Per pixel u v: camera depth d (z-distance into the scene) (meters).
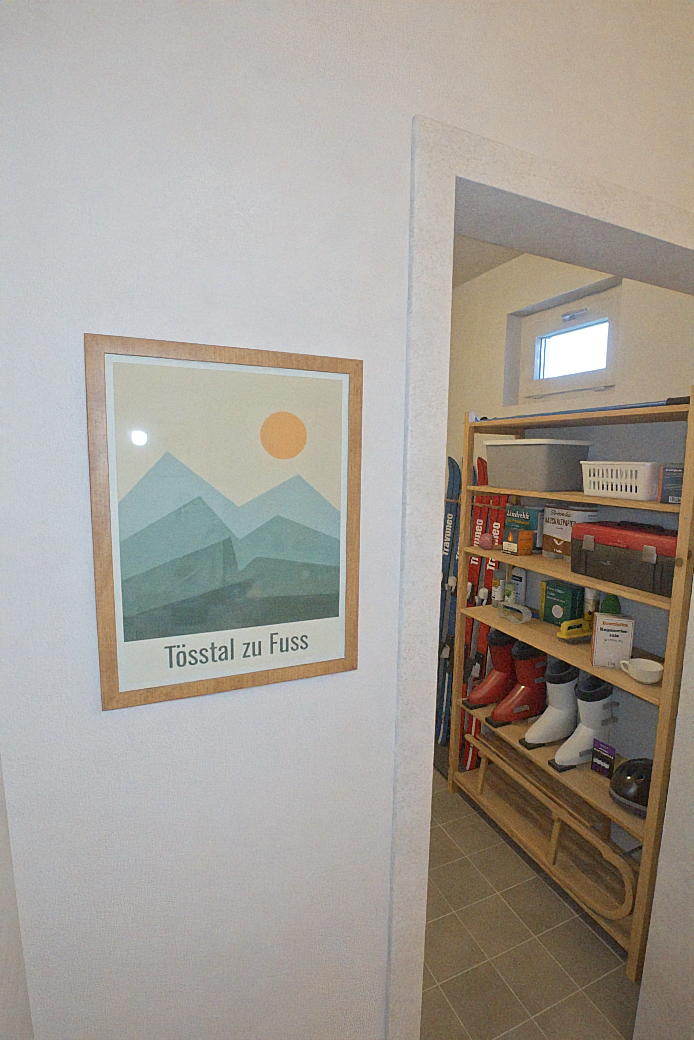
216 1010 0.652
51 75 0.460
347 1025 0.746
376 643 0.683
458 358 2.822
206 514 0.555
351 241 0.601
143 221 0.508
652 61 0.763
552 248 0.848
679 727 1.210
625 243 0.818
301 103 0.557
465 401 2.779
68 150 0.474
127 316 0.513
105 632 0.522
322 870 0.693
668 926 1.241
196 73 0.510
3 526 0.491
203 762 0.604
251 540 0.579
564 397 2.270
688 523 1.354
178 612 0.555
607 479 1.678
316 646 0.629
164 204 0.514
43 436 0.496
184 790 0.598
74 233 0.485
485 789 2.340
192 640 0.565
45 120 0.463
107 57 0.476
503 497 2.482
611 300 2.002
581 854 1.945
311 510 0.605
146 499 0.528
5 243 0.463
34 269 0.475
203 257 0.536
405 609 0.681
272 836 0.654
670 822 1.235
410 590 0.681
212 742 0.606
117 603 0.528
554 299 2.205
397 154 0.611
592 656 1.699
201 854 0.617
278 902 0.670
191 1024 0.639
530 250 0.859
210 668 0.578
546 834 2.053
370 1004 0.760
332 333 0.605
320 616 0.627
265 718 0.630
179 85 0.505
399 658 0.694
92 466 0.498
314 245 0.583
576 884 1.766
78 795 0.549
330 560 0.623
